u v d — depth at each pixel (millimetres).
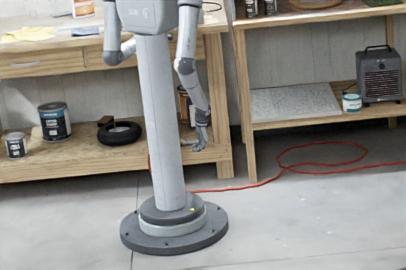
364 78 5329
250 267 4499
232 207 5107
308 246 4633
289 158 5640
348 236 4688
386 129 5912
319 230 4774
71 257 4758
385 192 5100
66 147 5525
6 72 5150
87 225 5072
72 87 5845
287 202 5100
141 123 5773
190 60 4341
